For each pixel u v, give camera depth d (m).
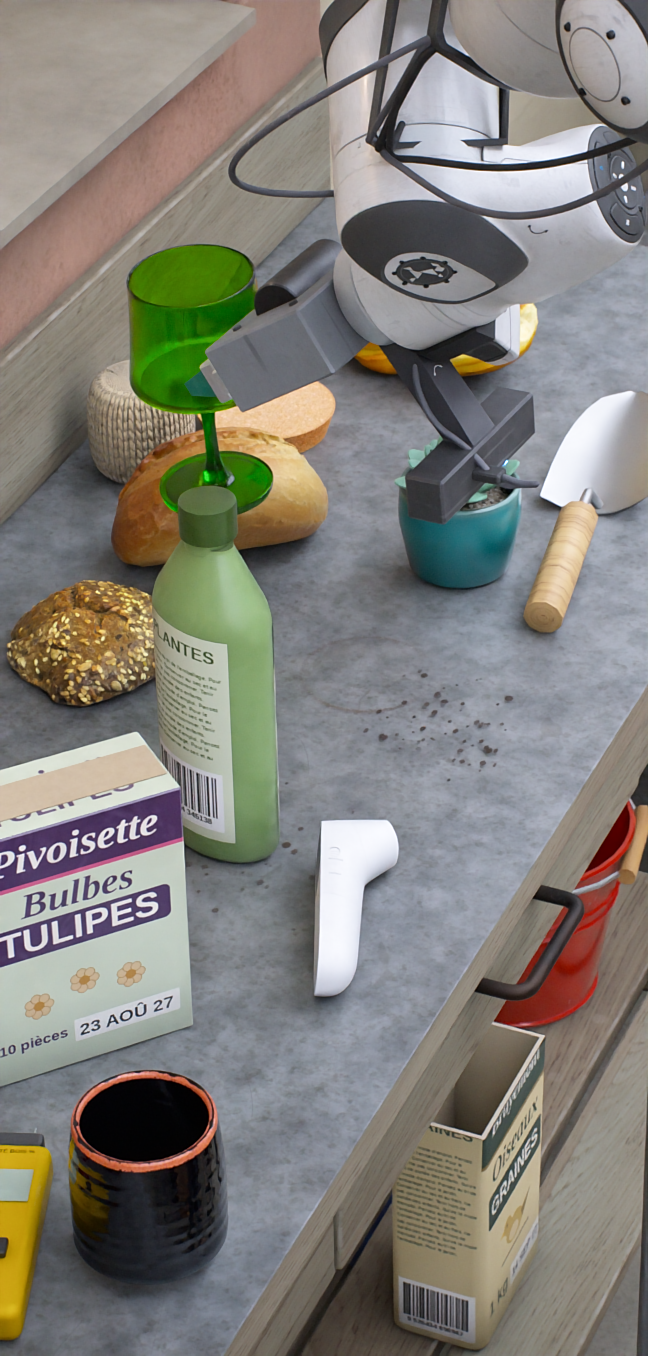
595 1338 2.875
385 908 1.976
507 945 2.096
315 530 2.310
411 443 2.434
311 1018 1.893
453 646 2.209
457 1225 2.437
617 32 1.484
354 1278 2.569
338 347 2.013
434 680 2.176
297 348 2.009
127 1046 1.875
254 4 2.583
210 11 2.510
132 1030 1.870
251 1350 1.813
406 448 2.428
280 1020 1.892
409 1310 2.504
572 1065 2.772
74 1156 1.686
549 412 2.468
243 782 1.977
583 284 2.638
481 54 1.687
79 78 2.406
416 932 1.956
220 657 1.930
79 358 2.403
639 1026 2.812
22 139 2.323
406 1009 1.898
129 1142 1.746
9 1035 1.831
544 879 2.143
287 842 2.030
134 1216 1.677
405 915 1.970
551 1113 2.723
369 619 2.238
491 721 2.136
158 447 2.300
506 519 2.241
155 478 2.265
